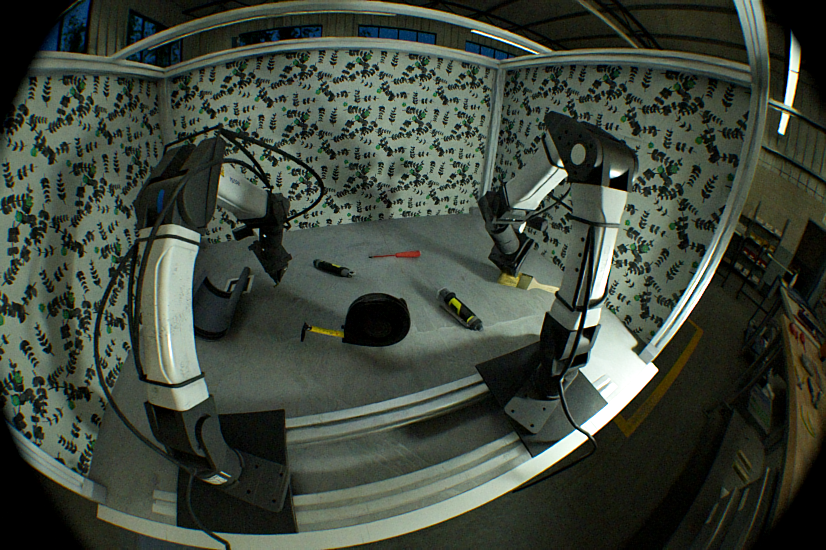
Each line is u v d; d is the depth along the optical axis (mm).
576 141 243
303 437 297
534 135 810
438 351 512
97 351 114
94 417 171
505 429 363
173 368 164
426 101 865
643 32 2662
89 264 254
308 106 733
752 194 2174
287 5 327
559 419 329
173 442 143
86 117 169
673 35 2161
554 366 319
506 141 966
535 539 575
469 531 644
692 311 1809
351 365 466
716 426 729
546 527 613
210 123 615
